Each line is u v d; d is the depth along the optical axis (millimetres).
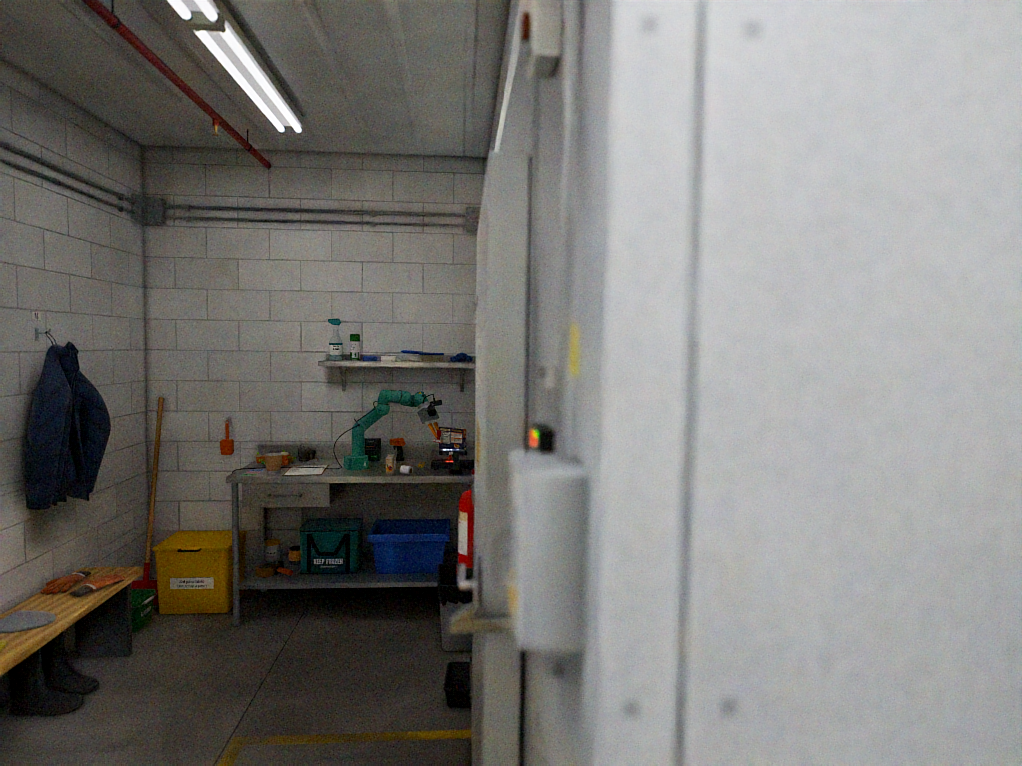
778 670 775
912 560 779
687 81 725
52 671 3032
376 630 3738
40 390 2973
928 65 744
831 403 759
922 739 794
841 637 778
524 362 1538
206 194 4173
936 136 750
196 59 2855
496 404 1539
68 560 3393
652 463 749
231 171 4177
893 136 746
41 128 3144
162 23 2535
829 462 764
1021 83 754
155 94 3268
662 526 754
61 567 3334
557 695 1081
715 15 722
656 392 744
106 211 3726
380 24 2520
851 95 739
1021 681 800
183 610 3928
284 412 4294
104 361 3719
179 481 4269
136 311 4080
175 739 2691
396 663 3355
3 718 2823
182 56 2827
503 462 1548
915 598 782
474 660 2306
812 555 769
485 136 3856
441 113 3482
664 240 734
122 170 3897
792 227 743
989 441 778
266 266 4229
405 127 3715
